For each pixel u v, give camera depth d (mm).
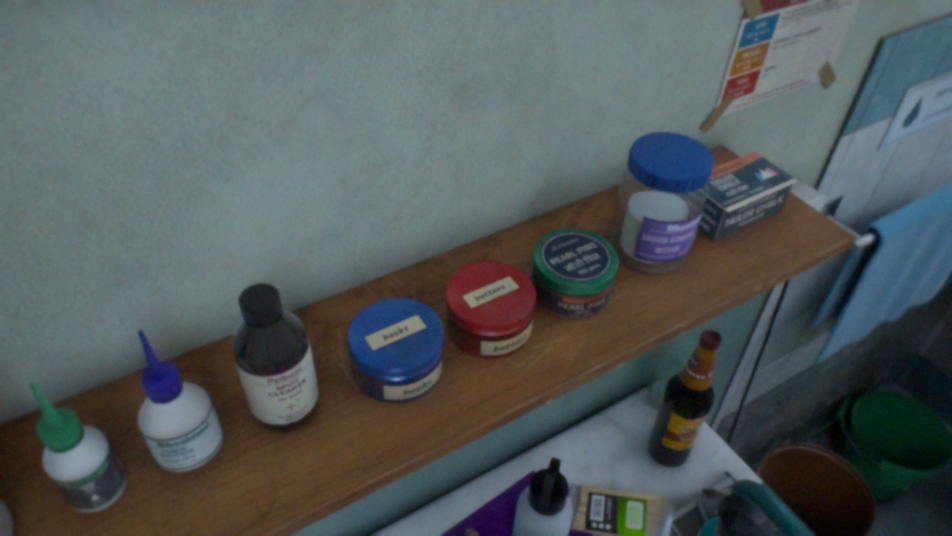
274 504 551
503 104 675
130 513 542
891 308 1440
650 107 794
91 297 568
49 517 538
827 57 919
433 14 576
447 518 1053
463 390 631
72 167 498
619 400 1238
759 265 756
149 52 478
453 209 727
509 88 667
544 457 1130
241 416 606
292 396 566
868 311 1360
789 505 1904
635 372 1202
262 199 597
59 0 432
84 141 491
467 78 634
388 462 579
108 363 616
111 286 572
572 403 1147
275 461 577
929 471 1810
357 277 713
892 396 1987
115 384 626
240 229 604
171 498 552
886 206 1323
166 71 492
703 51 783
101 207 527
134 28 464
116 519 539
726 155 897
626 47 716
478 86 646
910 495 2004
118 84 480
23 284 531
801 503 1878
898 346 2018
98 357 607
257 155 569
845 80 982
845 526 1751
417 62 595
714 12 754
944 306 2018
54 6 433
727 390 1488
